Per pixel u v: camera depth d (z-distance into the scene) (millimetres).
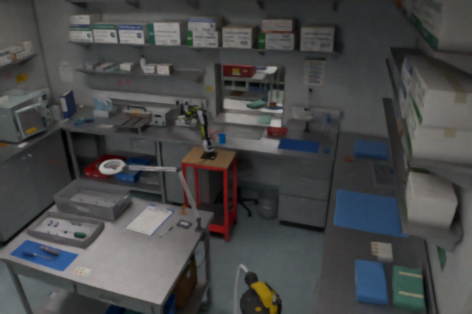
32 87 4859
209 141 3679
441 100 1508
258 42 3963
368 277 2149
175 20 4071
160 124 4377
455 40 1408
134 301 2168
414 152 1650
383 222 2693
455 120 1523
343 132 4109
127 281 2261
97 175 4757
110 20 4421
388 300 2065
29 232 2663
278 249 3822
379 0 3437
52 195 4497
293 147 3810
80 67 4551
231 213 4135
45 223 2784
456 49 1421
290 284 3406
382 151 3582
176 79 4482
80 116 4761
